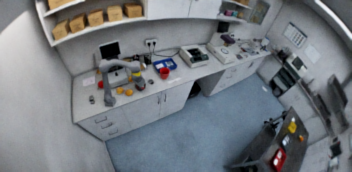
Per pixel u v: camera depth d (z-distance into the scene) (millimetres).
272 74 2759
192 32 1604
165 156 1617
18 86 235
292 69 2152
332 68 1224
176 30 1445
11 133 128
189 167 1563
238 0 1148
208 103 2319
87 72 1177
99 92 1060
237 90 2685
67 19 575
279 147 992
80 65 1070
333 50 1057
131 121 1430
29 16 259
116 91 1084
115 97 1065
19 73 246
